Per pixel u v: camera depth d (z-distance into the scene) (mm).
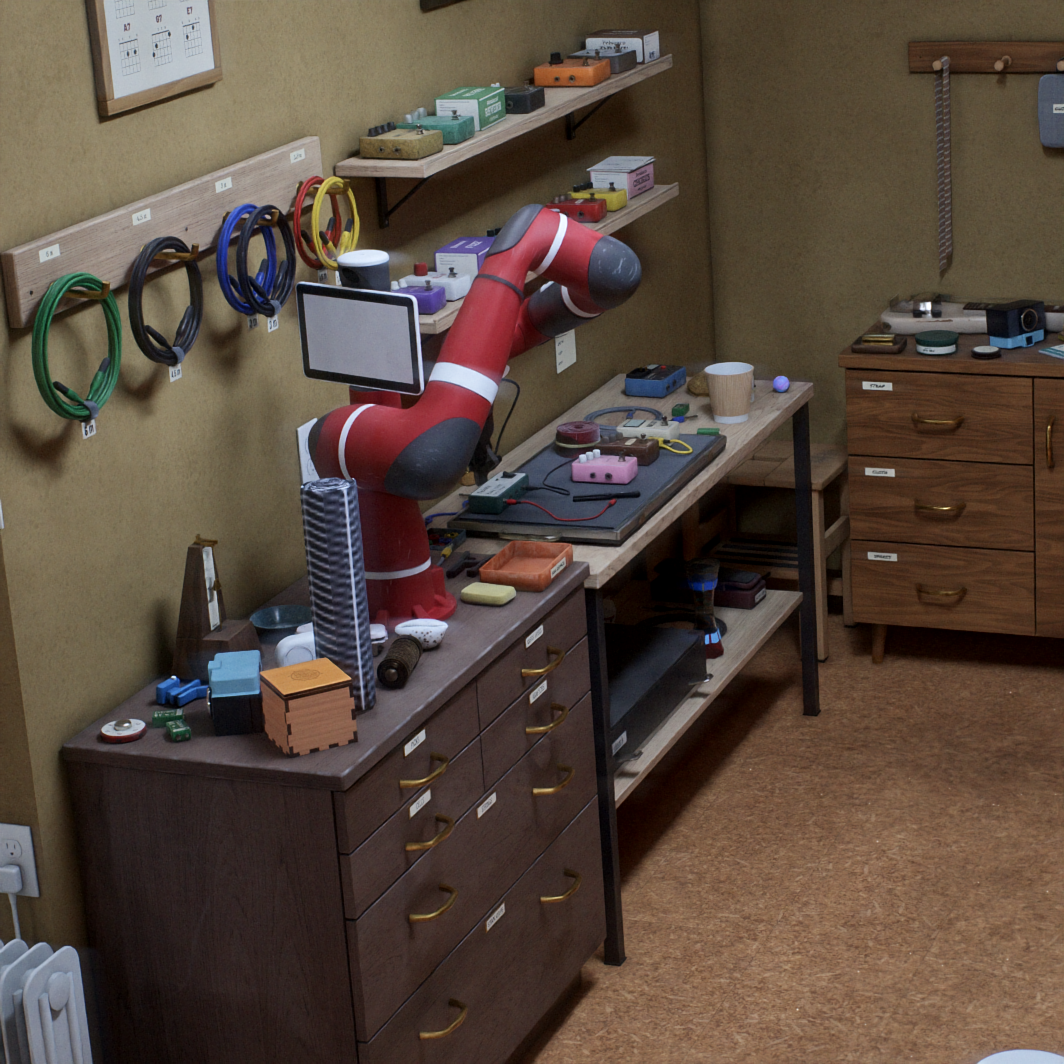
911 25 6121
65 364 3840
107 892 3938
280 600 4436
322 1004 3858
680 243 6255
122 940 3955
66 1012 3737
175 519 4154
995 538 5970
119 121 3939
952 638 6372
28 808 3840
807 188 6328
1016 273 6208
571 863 4569
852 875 5160
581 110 5633
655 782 5639
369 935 3838
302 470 4532
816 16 6195
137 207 3954
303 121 4476
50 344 3801
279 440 4459
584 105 5178
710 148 6385
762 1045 4544
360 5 4649
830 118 6256
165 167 4068
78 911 3953
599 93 5248
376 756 3809
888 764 5667
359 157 4630
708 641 5488
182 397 4154
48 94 3761
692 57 6262
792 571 6206
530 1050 4568
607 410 5596
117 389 3975
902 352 5959
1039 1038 4519
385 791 3862
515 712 4300
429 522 4911
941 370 5891
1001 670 6156
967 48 6072
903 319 6096
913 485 6002
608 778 4742
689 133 6272
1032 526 5930
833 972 4783
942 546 6024
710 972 4807
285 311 4453
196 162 4154
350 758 3768
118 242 3909
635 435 5215
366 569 4267
